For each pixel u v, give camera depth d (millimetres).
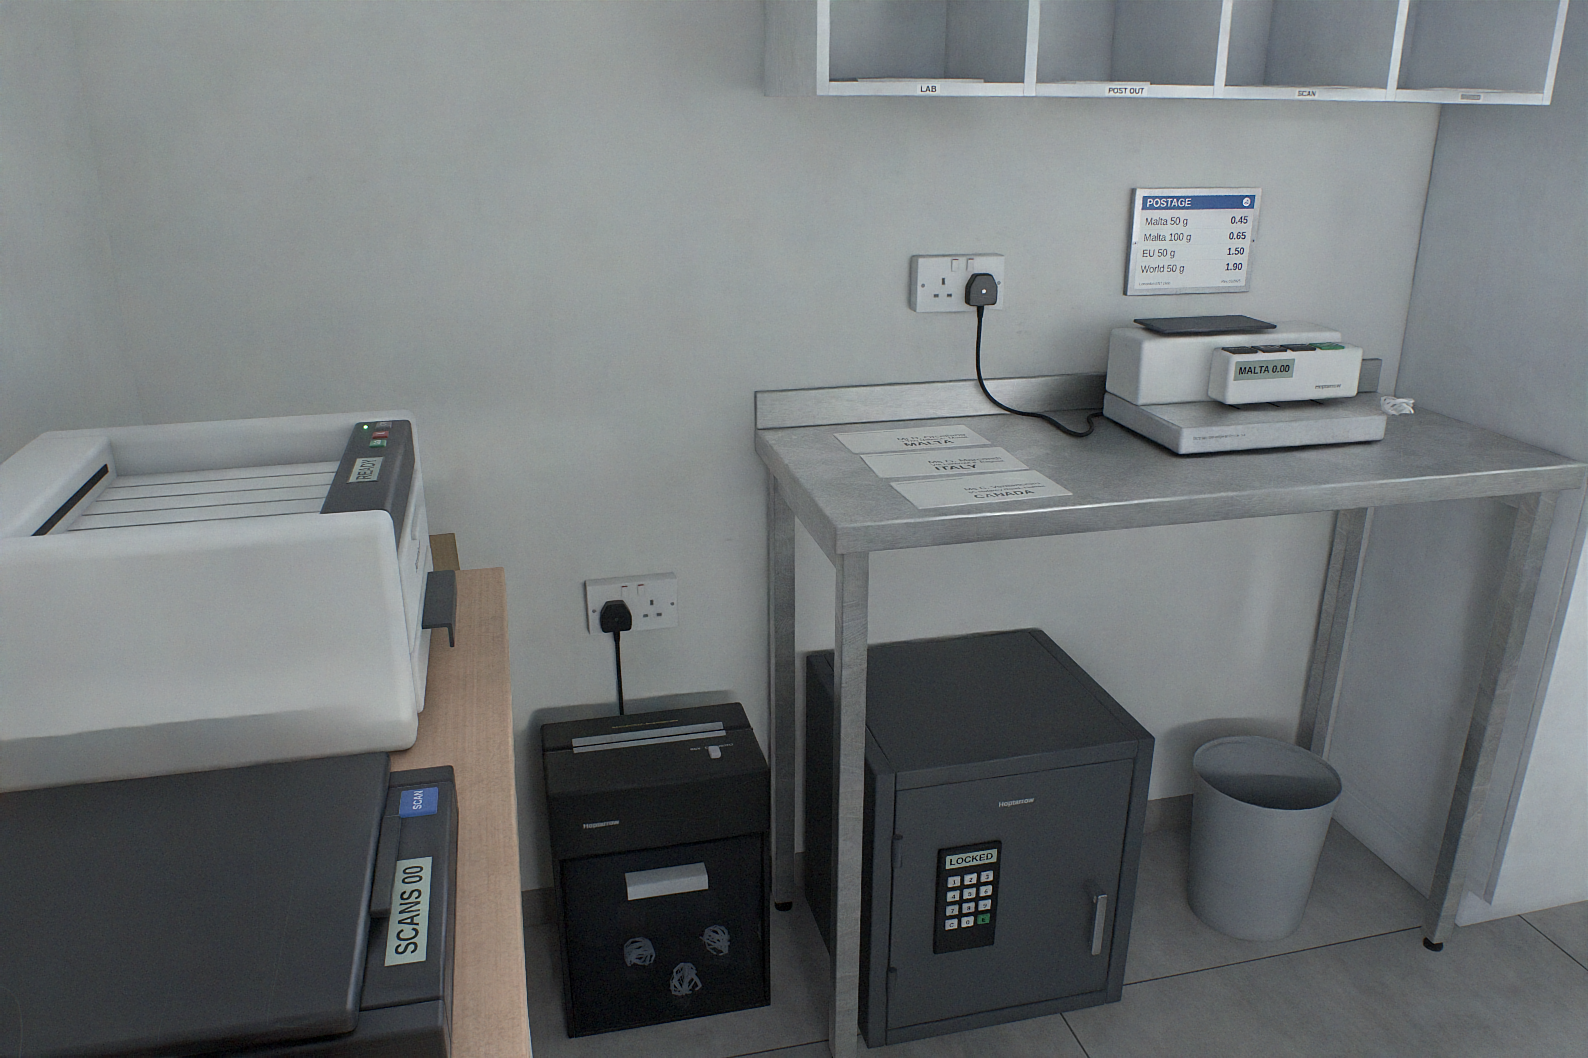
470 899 777
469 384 1774
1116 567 2156
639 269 1775
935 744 1749
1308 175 1979
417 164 1653
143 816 754
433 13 1592
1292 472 1669
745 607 2009
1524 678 1923
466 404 1783
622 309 1790
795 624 2042
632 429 1857
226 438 1134
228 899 675
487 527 1856
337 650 897
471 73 1629
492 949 730
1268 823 1972
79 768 880
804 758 2140
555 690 1979
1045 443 1809
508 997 691
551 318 1769
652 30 1665
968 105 1806
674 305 1806
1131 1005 1932
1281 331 1876
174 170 1583
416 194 1666
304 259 1660
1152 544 2158
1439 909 2012
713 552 1960
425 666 1036
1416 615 2156
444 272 1711
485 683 1067
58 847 721
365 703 916
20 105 1311
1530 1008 1907
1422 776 2172
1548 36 1670
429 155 1653
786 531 1905
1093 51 1811
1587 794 1992
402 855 747
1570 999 1924
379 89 1609
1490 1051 1821
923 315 1905
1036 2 1477
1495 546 1962
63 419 1378
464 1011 680
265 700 897
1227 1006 1927
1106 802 1787
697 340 1833
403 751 955
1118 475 1655
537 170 1693
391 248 1683
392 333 1723
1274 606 2273
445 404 1776
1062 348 1982
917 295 1857
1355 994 1948
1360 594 2301
